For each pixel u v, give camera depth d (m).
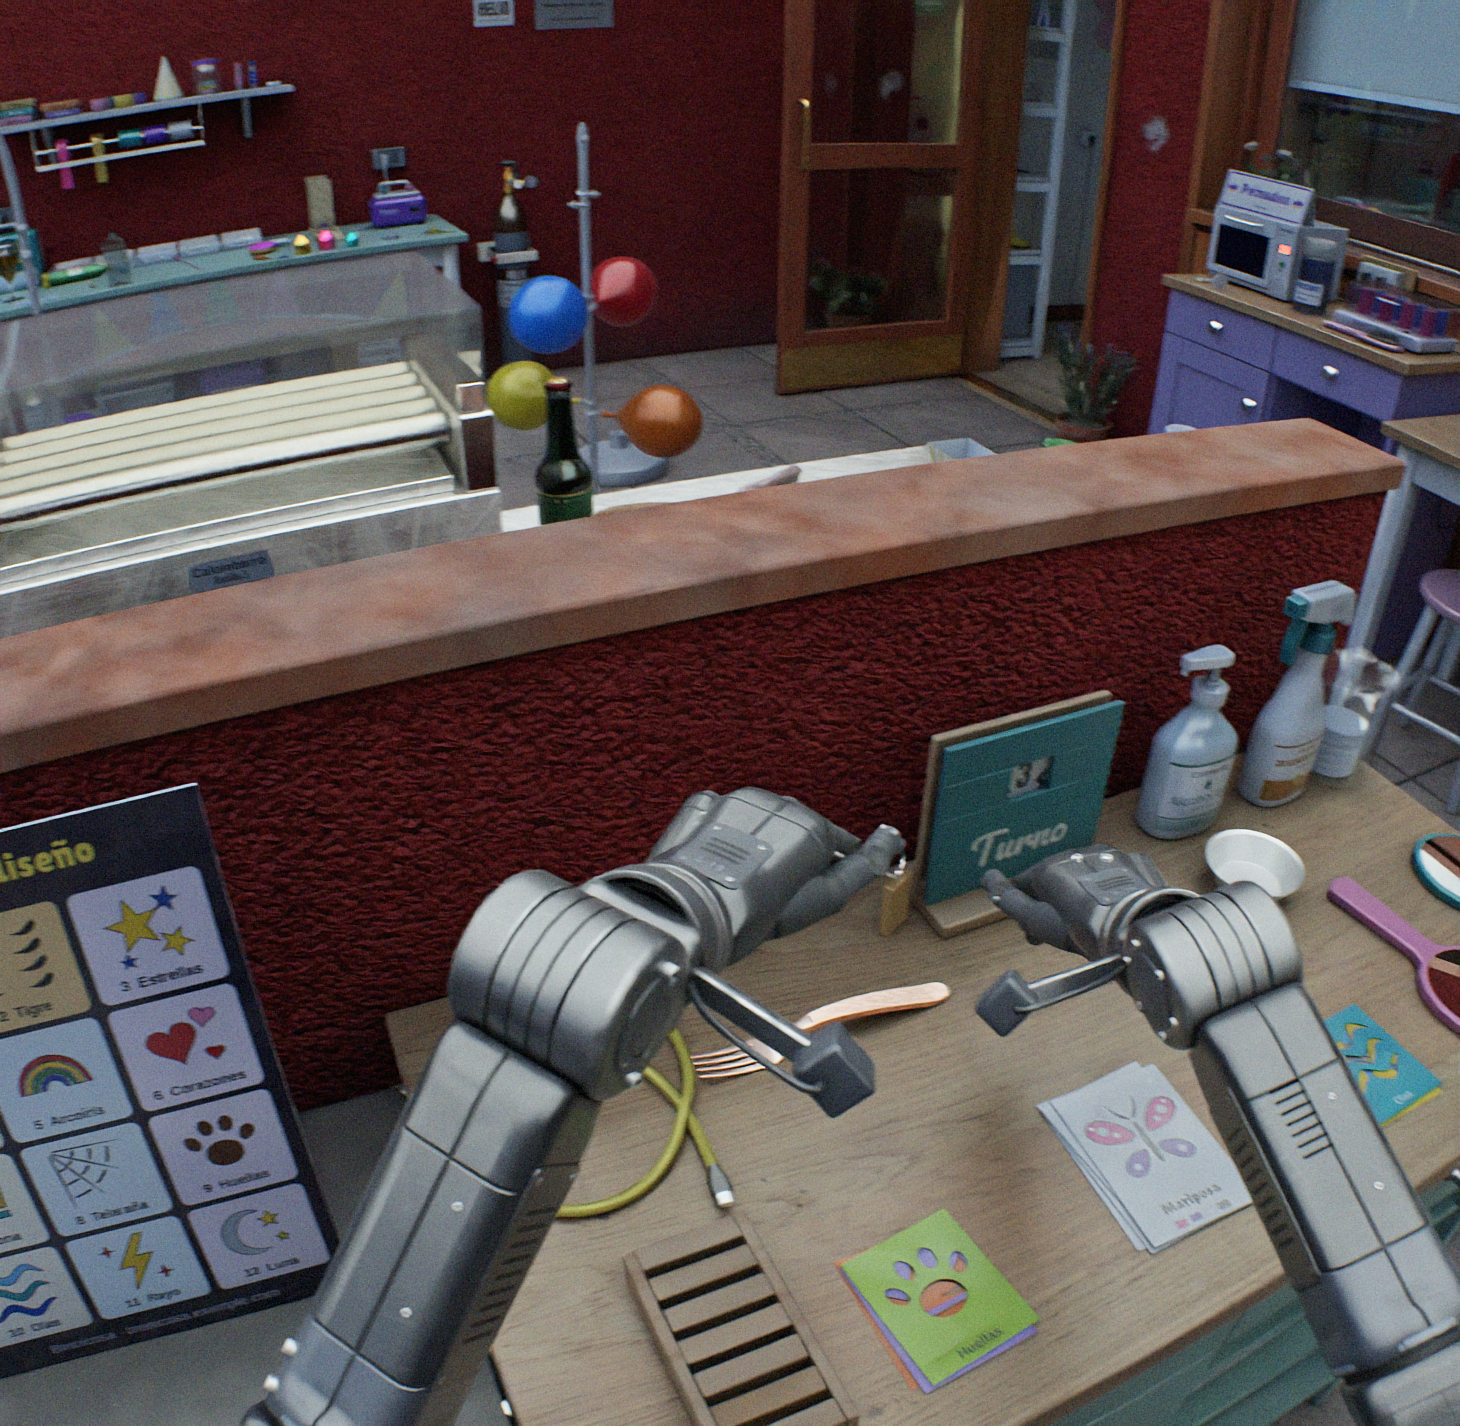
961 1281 0.657
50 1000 0.570
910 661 0.893
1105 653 0.984
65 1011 0.575
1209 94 3.153
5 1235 0.593
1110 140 3.614
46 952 0.563
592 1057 0.395
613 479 3.796
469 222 4.489
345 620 0.722
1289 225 2.661
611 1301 0.649
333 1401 0.378
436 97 4.158
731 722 0.851
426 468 1.006
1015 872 0.952
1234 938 0.519
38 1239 0.602
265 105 3.903
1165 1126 0.748
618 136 4.541
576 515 1.244
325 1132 0.804
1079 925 0.650
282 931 0.780
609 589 0.756
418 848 0.793
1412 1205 0.440
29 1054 0.572
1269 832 1.024
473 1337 0.398
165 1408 0.613
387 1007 0.856
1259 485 0.951
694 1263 0.643
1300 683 0.997
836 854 0.584
